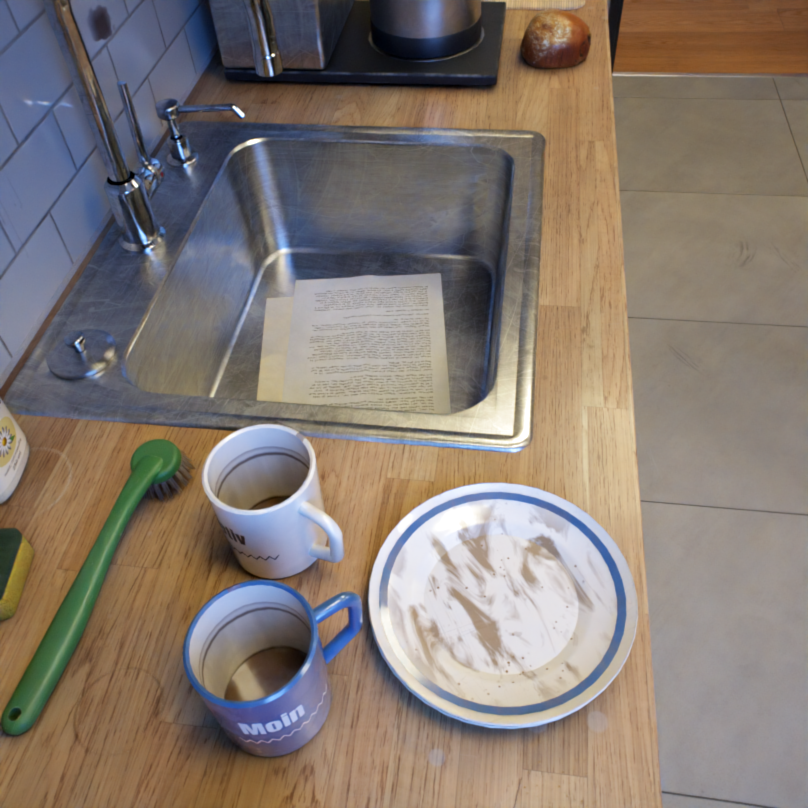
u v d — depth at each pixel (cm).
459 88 112.7
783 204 241.8
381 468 68.5
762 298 214.4
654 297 216.8
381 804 50.7
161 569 63.0
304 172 108.5
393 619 56.8
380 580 58.8
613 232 89.0
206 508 66.7
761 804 132.4
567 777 51.2
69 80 86.0
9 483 67.6
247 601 52.0
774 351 201.0
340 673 56.6
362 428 71.1
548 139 102.6
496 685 53.5
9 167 77.0
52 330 82.0
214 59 122.5
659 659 149.4
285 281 112.9
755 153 260.9
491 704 52.2
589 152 100.1
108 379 77.1
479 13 115.1
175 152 101.2
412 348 102.4
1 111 75.3
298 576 61.9
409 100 111.1
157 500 67.5
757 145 264.0
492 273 111.7
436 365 100.2
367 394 97.0
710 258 226.6
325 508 66.0
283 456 62.0
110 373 77.6
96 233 93.2
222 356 102.5
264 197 111.1
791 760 136.6
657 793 50.4
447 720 54.0
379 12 112.6
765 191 246.7
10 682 57.4
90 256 90.7
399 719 54.2
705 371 197.7
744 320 209.1
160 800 51.6
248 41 111.4
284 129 107.0
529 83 112.6
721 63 302.5
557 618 57.1
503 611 57.8
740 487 174.2
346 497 66.7
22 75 78.1
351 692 55.6
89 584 59.4
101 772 52.9
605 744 52.5
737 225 236.1
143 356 82.7
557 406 72.3
